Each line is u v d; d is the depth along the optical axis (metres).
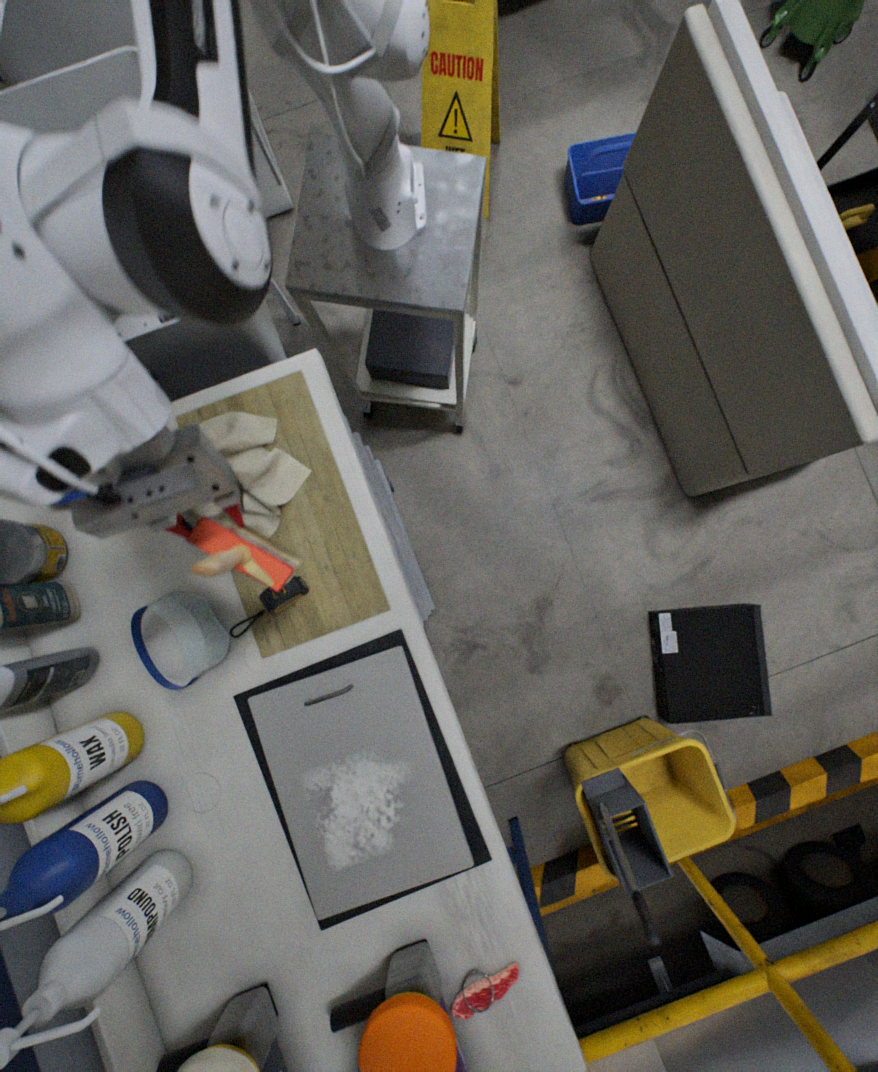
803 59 1.713
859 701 1.615
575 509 1.642
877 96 1.148
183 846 0.716
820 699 1.615
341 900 0.693
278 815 0.714
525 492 1.645
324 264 0.890
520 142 1.699
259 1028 0.650
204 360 0.931
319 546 0.733
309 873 0.695
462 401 1.368
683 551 1.636
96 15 1.024
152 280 0.236
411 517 1.641
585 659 1.620
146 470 0.311
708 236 1.102
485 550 1.636
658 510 1.642
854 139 1.700
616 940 2.692
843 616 1.627
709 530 1.639
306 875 0.695
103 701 0.725
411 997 0.586
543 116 1.703
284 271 1.678
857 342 0.901
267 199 1.602
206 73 0.228
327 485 0.737
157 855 0.698
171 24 0.211
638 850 1.259
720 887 2.615
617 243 1.473
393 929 0.711
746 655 1.535
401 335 1.341
